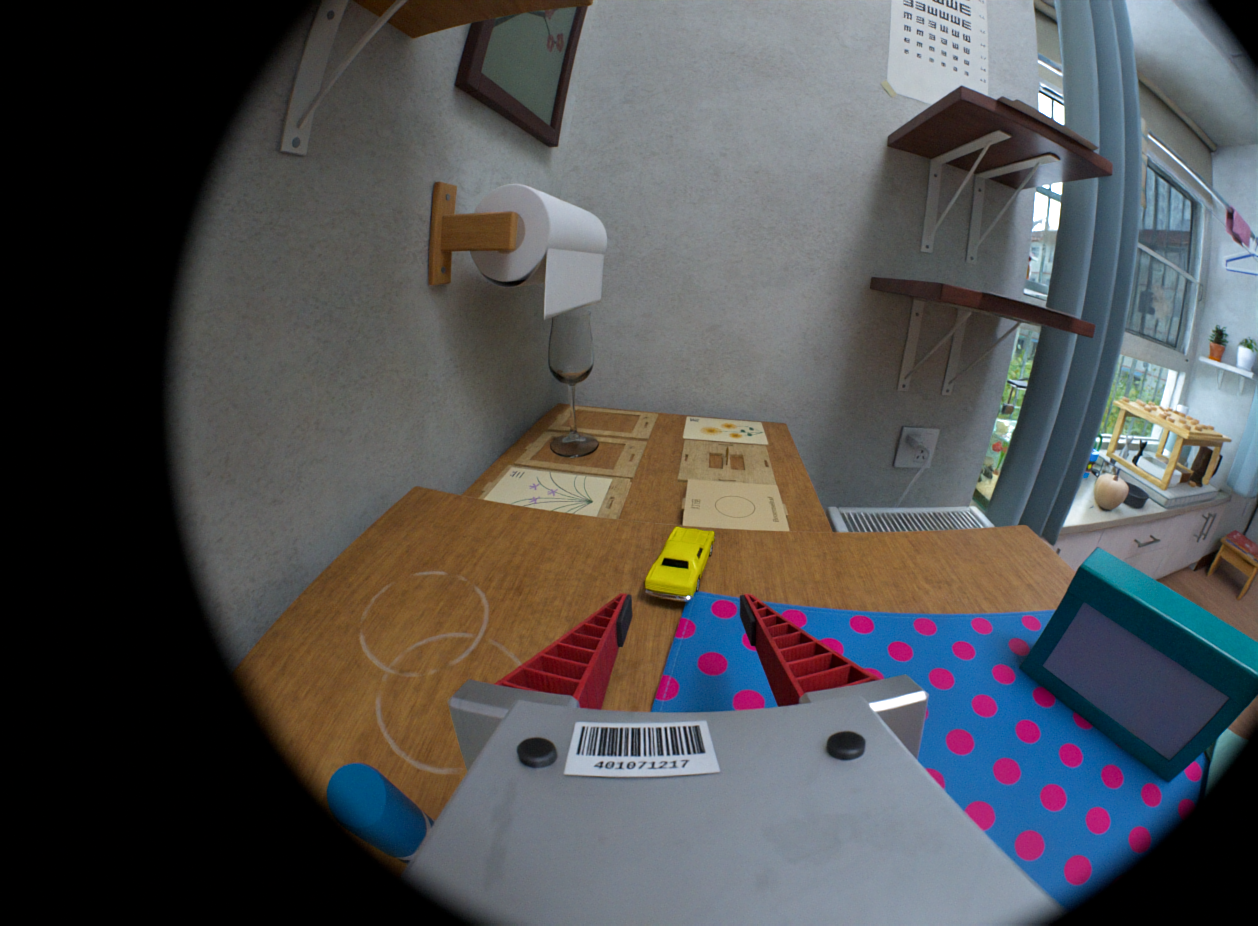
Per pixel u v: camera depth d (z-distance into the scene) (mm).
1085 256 560
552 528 281
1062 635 163
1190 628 101
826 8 530
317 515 177
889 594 260
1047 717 146
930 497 838
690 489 441
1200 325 1350
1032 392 694
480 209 320
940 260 689
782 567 281
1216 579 1126
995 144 484
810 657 103
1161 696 103
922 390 761
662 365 702
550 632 191
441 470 357
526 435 535
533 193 324
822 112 596
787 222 650
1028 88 590
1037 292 765
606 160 589
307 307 164
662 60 543
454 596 192
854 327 713
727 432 649
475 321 410
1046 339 661
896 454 789
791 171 624
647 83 554
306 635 114
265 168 97
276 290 133
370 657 128
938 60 570
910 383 754
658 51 536
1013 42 555
